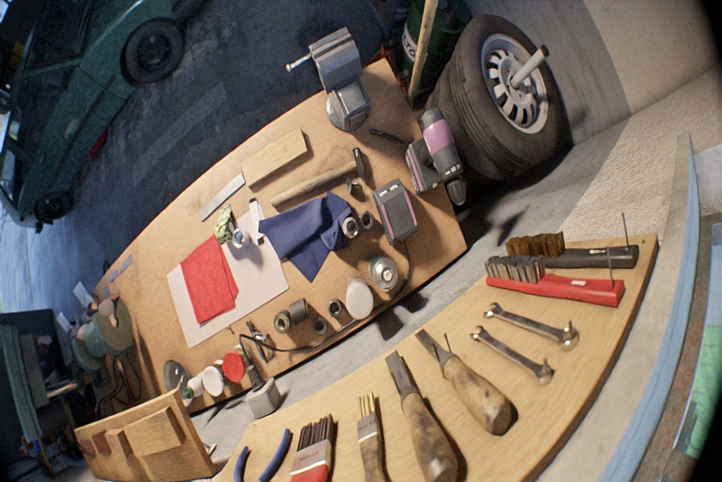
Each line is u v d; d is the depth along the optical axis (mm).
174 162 1671
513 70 810
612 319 123
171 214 734
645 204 174
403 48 1509
